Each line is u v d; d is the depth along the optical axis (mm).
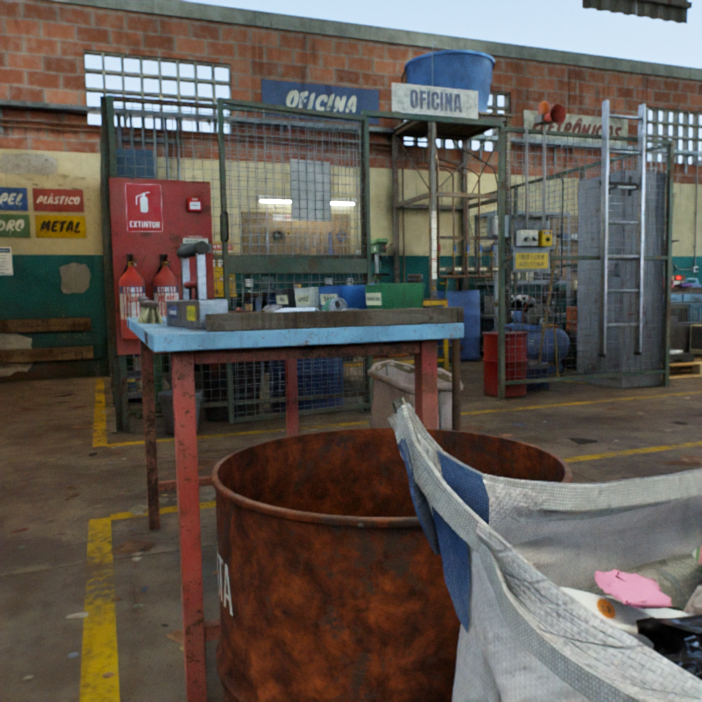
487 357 5465
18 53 7001
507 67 9022
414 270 8750
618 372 5651
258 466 1209
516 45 9013
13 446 3931
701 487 769
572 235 9364
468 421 4427
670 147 5645
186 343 1265
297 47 8014
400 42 8434
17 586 1994
